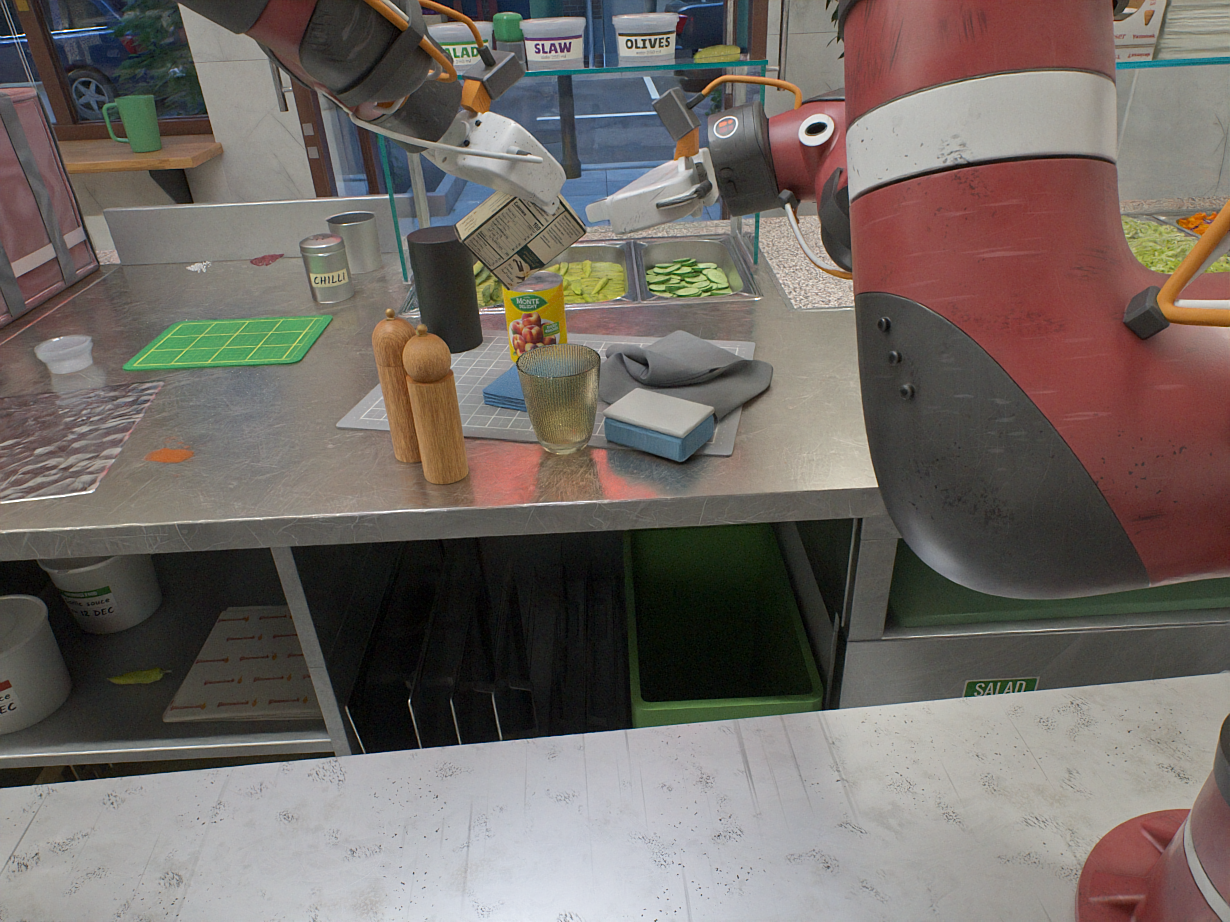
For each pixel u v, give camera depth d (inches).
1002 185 12.60
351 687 39.57
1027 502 12.91
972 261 12.82
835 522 37.69
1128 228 56.79
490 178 32.22
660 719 39.87
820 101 30.74
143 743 39.64
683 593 54.16
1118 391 12.45
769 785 23.90
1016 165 12.54
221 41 114.28
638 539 52.06
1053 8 12.38
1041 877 21.24
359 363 44.36
